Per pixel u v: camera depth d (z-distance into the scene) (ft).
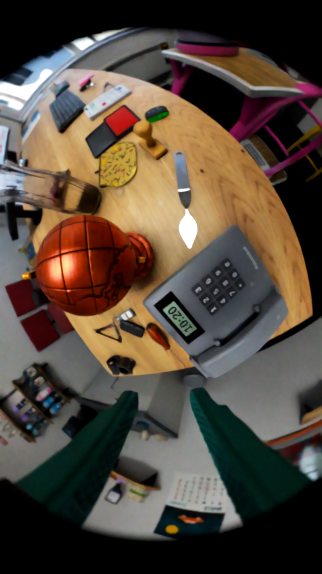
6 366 2.244
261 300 0.594
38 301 0.810
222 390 3.109
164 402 2.793
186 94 1.726
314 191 1.724
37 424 1.892
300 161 1.558
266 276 0.579
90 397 3.508
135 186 0.716
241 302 0.607
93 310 0.398
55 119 0.558
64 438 2.209
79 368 4.702
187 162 0.582
